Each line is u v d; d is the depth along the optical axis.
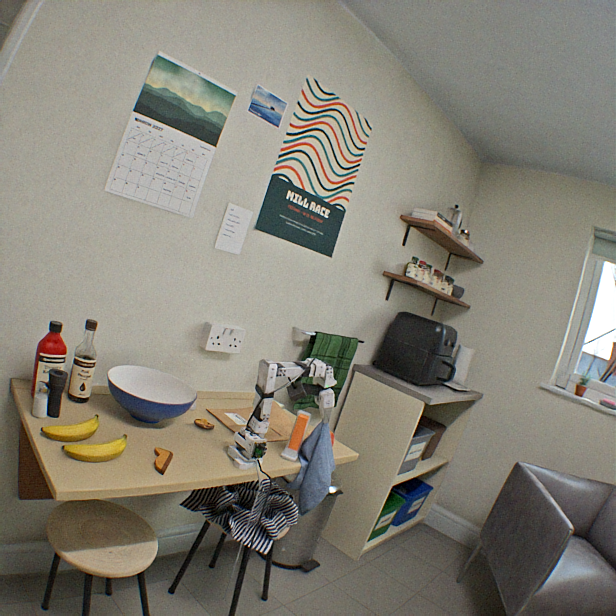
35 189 0.878
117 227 1.077
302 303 1.685
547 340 2.140
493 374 2.330
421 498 2.303
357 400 2.013
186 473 0.872
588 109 1.387
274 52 1.242
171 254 1.224
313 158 1.505
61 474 0.673
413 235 2.127
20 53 0.718
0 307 0.889
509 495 1.670
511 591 1.244
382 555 1.962
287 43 1.263
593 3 0.798
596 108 1.345
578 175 2.060
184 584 1.362
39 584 1.027
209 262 1.329
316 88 1.412
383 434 1.893
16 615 0.842
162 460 0.865
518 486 1.623
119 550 0.892
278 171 1.413
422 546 2.131
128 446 0.889
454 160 2.246
